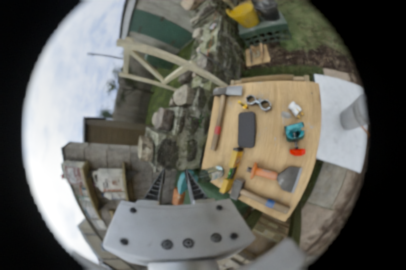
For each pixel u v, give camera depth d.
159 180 0.145
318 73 0.306
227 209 0.076
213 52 0.682
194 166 0.728
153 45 2.111
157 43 2.034
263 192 0.310
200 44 0.847
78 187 0.422
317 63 0.281
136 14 0.861
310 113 0.197
